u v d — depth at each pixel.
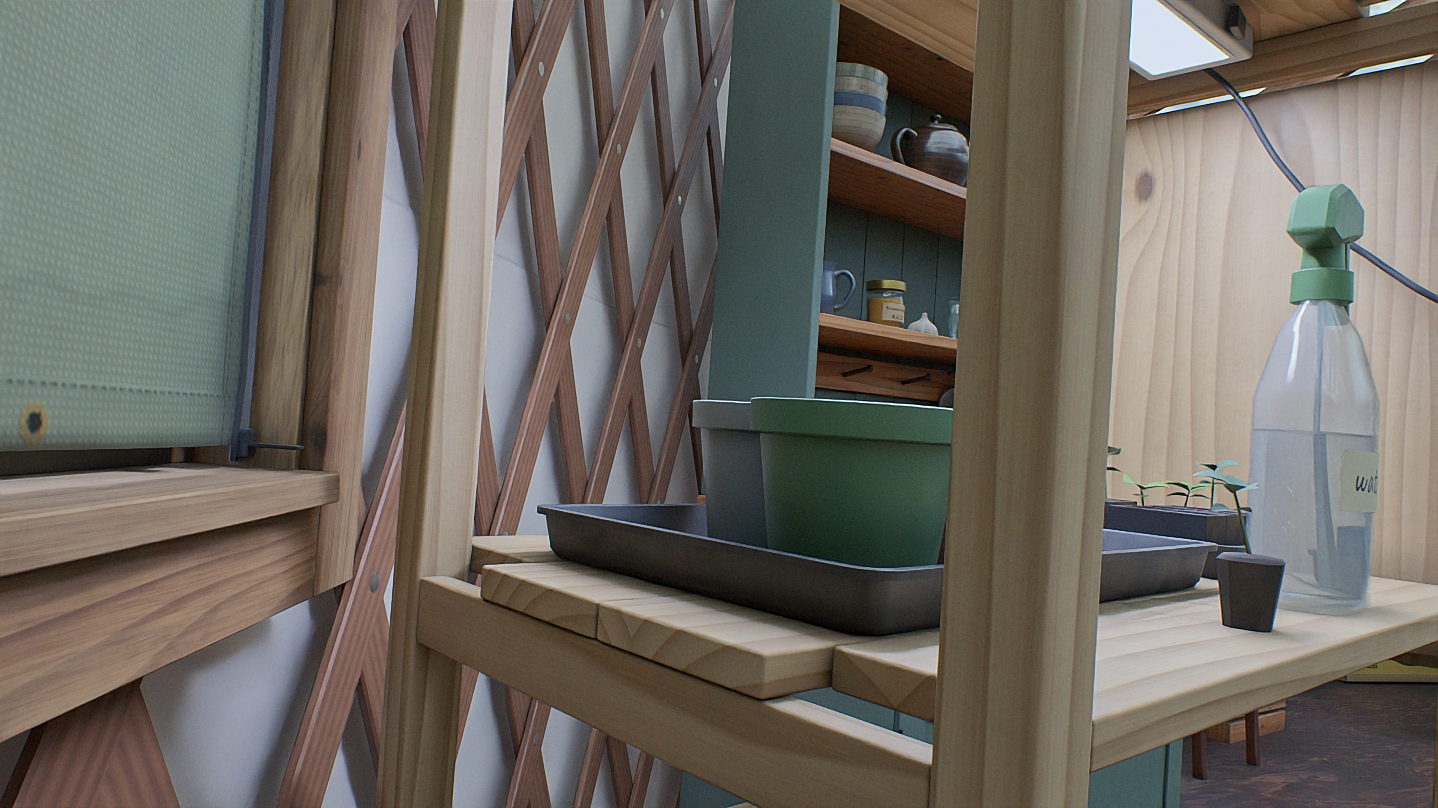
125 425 0.459
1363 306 0.826
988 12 0.307
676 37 1.716
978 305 0.302
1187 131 0.948
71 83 0.404
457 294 0.593
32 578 0.340
